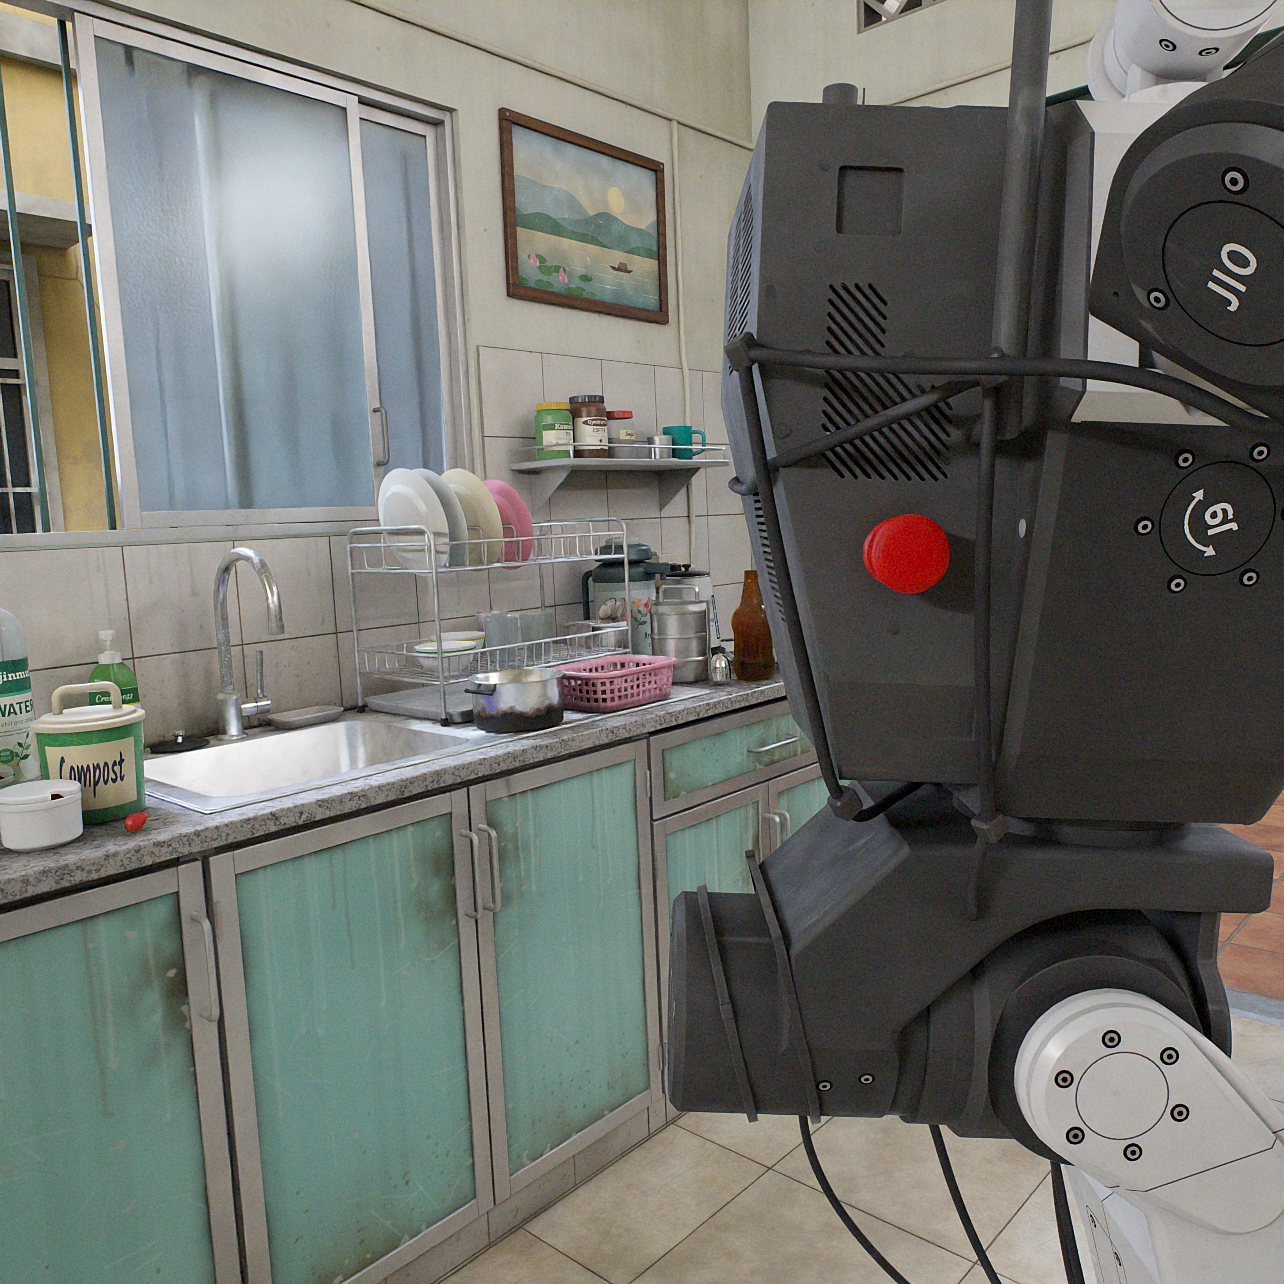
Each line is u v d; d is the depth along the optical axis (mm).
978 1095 522
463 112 2322
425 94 2247
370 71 2148
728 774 2173
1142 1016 491
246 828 1386
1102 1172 499
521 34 2432
